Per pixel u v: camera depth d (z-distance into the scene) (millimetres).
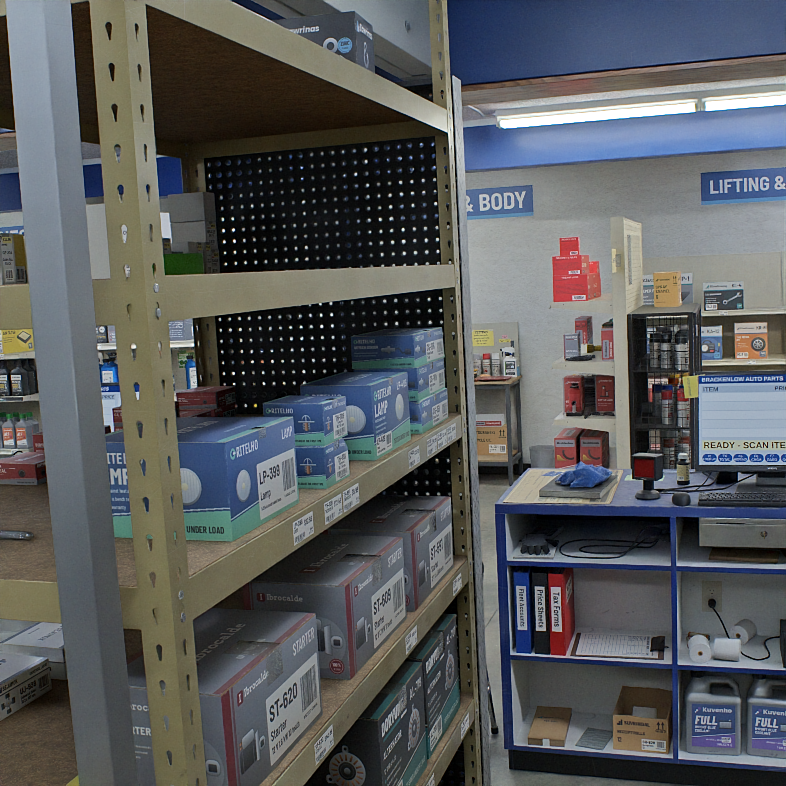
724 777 3497
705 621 3704
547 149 6597
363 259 2264
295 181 2289
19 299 1034
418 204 2210
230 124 2025
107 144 977
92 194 7653
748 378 3491
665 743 3511
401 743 1774
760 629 3648
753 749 3457
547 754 3683
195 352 2306
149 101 994
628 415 5896
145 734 1193
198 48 1345
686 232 8337
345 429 1536
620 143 6455
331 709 1457
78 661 955
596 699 3868
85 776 971
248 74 1538
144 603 1033
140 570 1029
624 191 8443
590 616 3832
